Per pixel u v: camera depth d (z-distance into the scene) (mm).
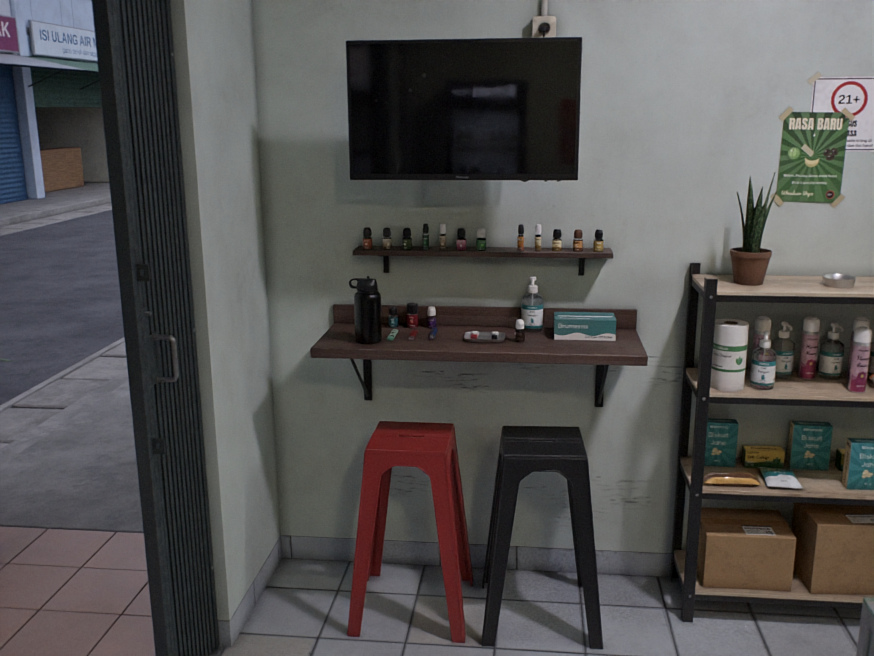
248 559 3068
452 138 2736
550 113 2685
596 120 2949
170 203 2461
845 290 2748
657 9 2844
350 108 2749
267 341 3238
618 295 3085
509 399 3223
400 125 2744
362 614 2947
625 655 2851
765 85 2864
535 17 2853
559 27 2890
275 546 3393
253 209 3046
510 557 3379
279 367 3292
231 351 2852
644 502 3264
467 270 3123
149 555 2421
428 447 2870
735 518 3100
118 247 2212
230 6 2778
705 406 2839
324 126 3054
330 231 3143
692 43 2857
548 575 3343
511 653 2865
